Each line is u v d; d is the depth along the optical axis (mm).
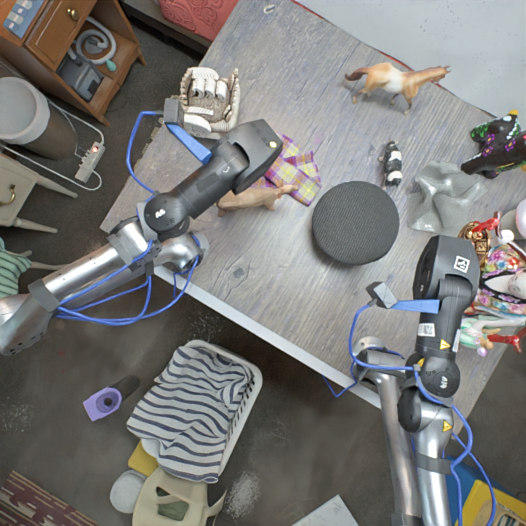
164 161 840
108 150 1603
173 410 1326
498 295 622
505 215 816
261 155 520
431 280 514
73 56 1307
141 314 570
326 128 845
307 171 837
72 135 1553
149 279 641
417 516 497
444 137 845
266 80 849
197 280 829
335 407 1561
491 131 781
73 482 1543
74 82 1355
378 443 1555
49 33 1070
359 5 765
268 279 830
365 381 719
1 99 1361
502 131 764
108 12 1351
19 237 1585
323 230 751
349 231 742
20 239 1585
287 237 834
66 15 1092
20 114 1463
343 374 824
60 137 1469
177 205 508
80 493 1541
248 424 1556
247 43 853
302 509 1542
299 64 851
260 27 854
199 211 532
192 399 1433
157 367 1565
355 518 1542
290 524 1540
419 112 848
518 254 606
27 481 1538
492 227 625
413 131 846
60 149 1517
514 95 766
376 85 748
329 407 1561
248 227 834
